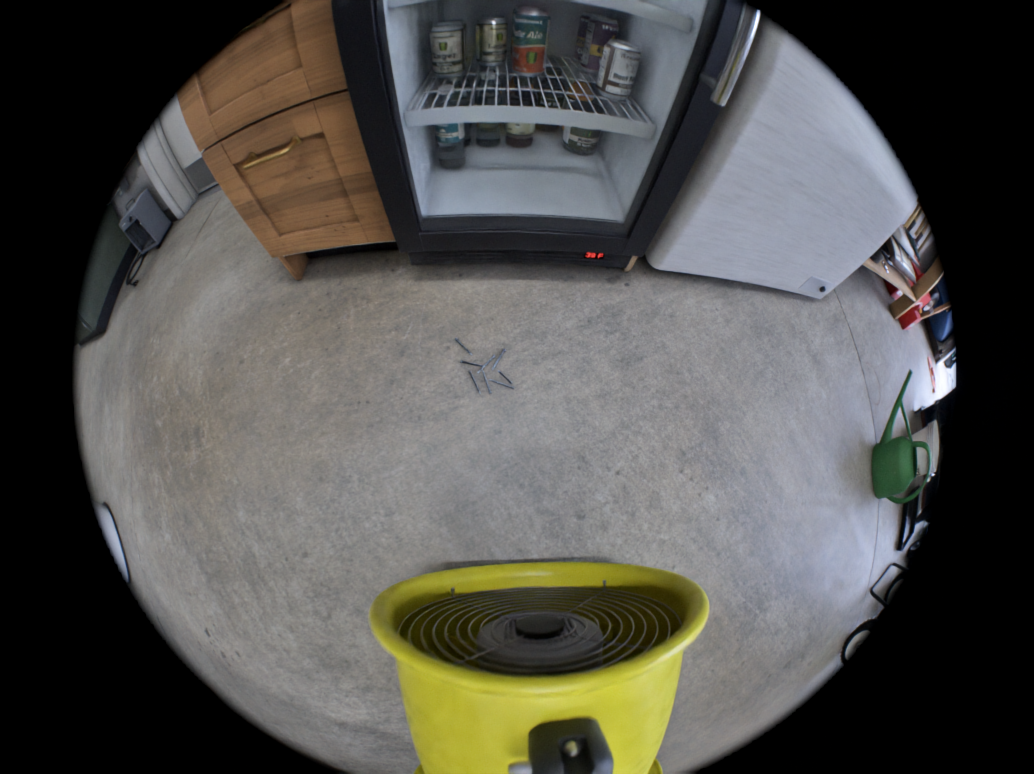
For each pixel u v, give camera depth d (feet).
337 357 2.052
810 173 1.107
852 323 2.538
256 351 2.034
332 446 1.841
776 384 2.152
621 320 2.254
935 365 2.774
